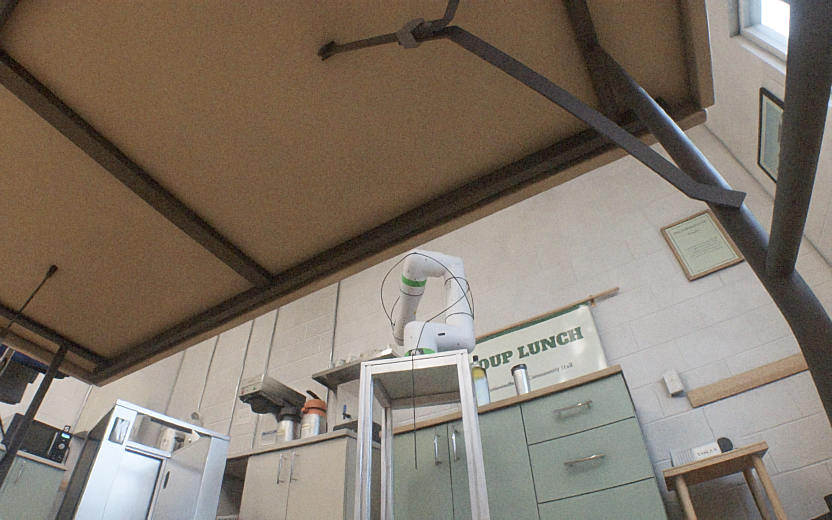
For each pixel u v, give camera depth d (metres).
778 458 1.553
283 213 0.765
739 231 0.283
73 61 0.523
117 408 1.725
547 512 1.483
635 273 2.485
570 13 0.502
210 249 0.798
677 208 2.573
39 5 0.461
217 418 3.794
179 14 0.495
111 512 1.975
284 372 3.675
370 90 0.598
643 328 2.262
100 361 1.131
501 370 2.556
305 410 2.484
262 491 2.095
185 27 0.509
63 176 0.669
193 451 2.094
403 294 2.061
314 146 0.664
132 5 0.479
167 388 4.477
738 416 1.741
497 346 2.672
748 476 1.488
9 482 2.423
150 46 0.522
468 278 3.200
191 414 3.845
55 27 0.485
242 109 0.607
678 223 2.484
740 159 2.464
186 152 0.655
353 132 0.648
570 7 0.494
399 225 0.761
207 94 0.584
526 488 1.580
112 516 1.968
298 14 0.511
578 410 1.661
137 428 3.712
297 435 2.546
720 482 1.630
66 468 2.781
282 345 3.921
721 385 1.847
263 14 0.507
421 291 2.052
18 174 0.656
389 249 0.797
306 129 0.640
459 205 0.723
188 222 0.743
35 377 1.580
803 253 1.964
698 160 0.335
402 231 0.764
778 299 0.246
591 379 1.690
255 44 0.536
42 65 0.521
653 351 2.157
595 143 0.635
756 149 2.199
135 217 0.752
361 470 1.276
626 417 1.540
